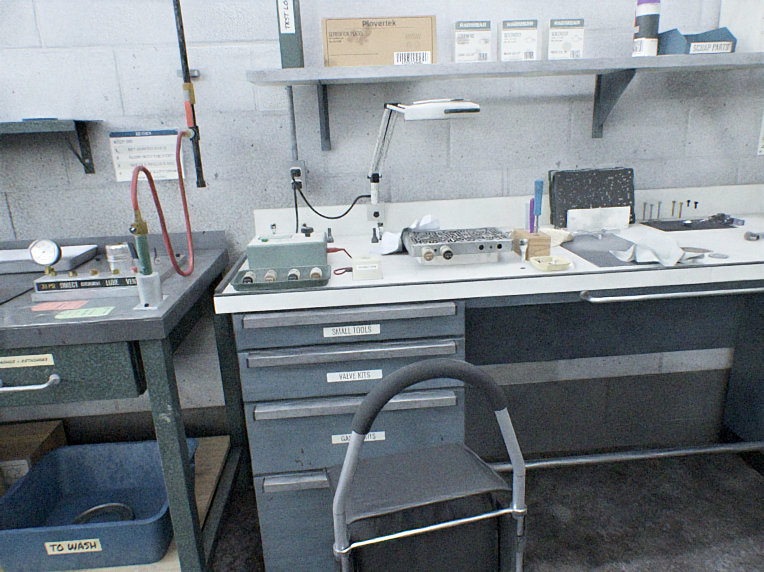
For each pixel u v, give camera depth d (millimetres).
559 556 1631
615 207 1715
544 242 1375
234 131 1716
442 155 1788
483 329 1920
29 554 1364
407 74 1469
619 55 1743
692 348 2007
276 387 1280
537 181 1347
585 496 1884
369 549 851
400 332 1265
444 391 1318
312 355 1232
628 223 1725
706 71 1779
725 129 1837
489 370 2023
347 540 803
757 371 1927
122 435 1980
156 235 1771
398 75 1468
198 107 1688
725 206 1890
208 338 1902
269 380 1273
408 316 1224
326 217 1723
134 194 1160
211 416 1987
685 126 1827
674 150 1844
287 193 1784
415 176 1801
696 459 2059
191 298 1366
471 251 1336
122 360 1179
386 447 1348
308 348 1261
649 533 1706
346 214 1795
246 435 2020
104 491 1695
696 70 1729
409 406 1288
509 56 1518
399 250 1515
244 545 1726
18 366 1164
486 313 1904
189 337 1896
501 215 1837
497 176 1822
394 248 1571
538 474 2010
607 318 1946
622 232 1682
